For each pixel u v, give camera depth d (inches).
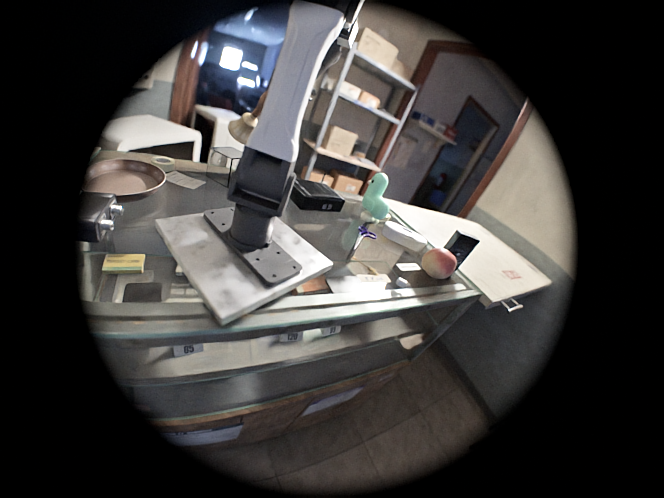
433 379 56.18
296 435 35.84
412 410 46.92
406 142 106.26
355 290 26.08
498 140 130.01
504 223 52.68
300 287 31.80
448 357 62.91
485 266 30.73
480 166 139.13
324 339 26.80
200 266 11.29
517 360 46.88
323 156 95.22
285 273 12.70
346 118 88.22
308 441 35.62
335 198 24.67
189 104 71.12
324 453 34.69
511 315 49.74
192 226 13.62
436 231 35.40
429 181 205.64
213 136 67.93
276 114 10.39
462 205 159.06
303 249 16.08
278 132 10.77
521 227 49.07
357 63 71.45
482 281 25.57
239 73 191.13
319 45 9.12
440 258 19.63
